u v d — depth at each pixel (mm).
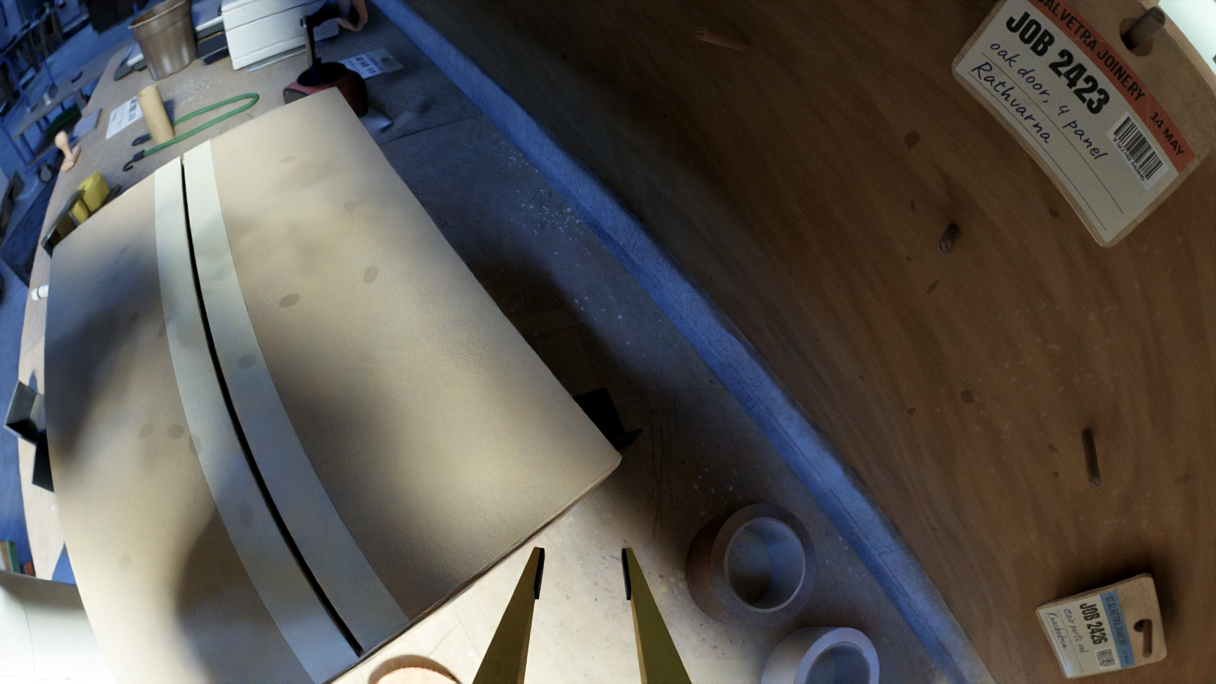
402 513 144
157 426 118
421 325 180
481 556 145
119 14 1674
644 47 283
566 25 325
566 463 171
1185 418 99
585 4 296
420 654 265
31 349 194
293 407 146
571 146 412
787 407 428
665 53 274
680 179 330
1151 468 122
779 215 279
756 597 358
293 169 198
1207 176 57
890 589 412
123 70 396
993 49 111
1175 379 102
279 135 207
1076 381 158
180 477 115
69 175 290
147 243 147
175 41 402
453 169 498
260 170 191
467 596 298
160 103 334
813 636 315
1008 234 165
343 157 212
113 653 65
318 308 168
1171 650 94
